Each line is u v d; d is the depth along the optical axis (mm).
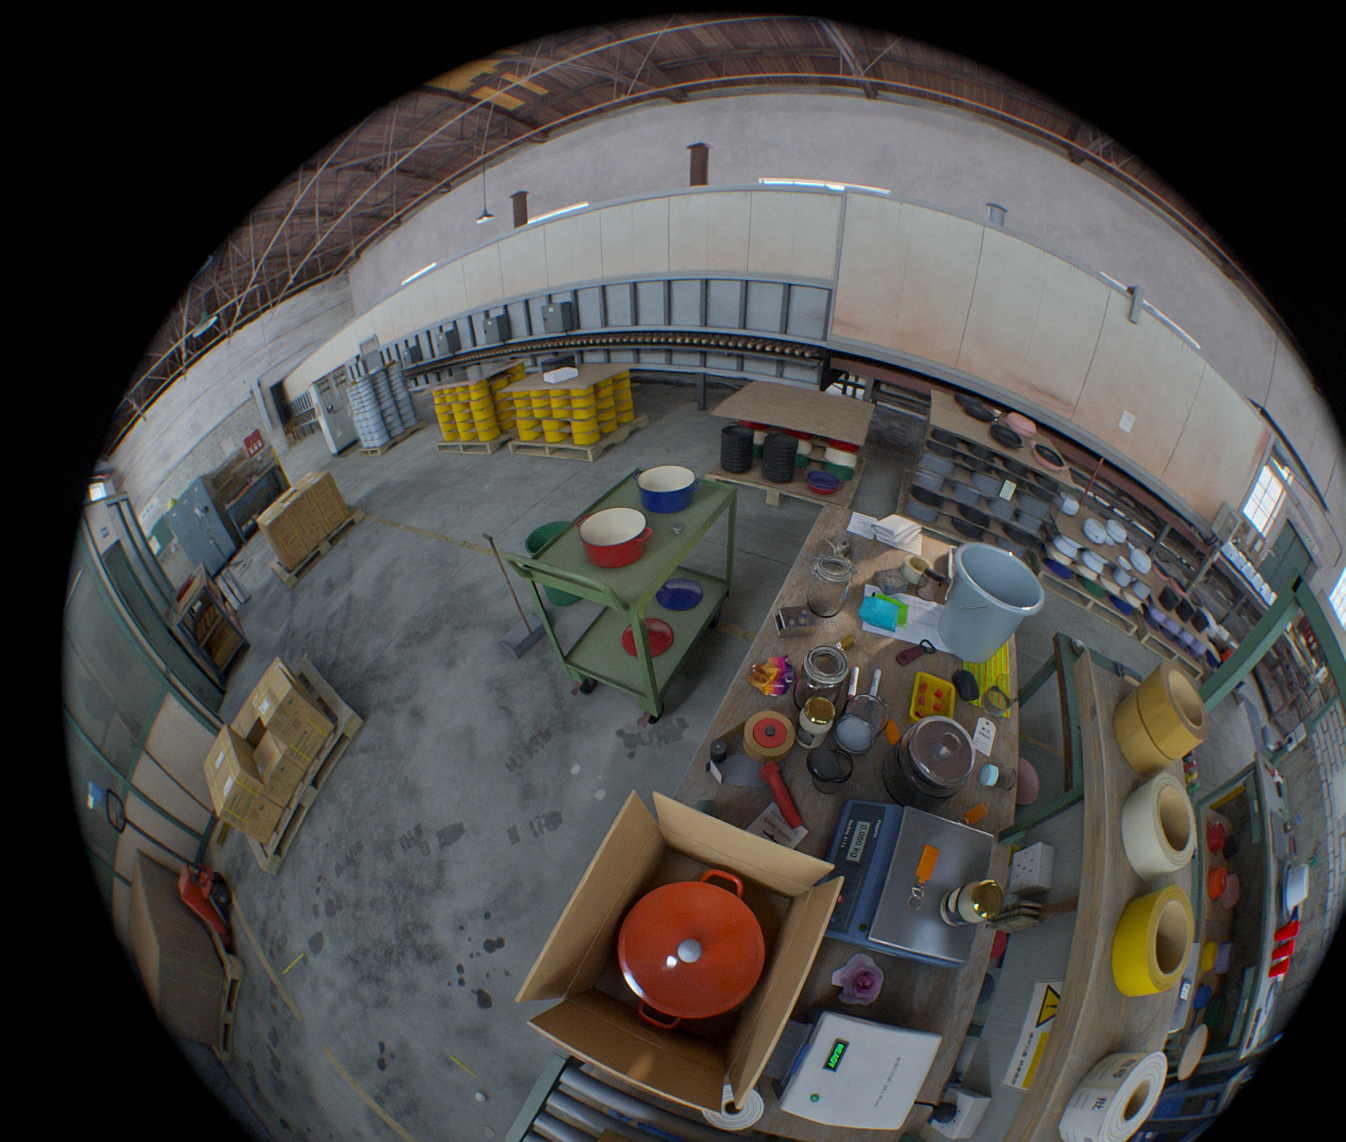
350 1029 835
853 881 705
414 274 5706
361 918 1210
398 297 3587
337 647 2146
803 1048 483
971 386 2868
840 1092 397
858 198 1769
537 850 1546
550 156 2953
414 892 1350
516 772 1746
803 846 809
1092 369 2008
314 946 1033
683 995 520
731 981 537
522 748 1819
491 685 2018
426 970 1150
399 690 1969
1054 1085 133
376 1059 787
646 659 1448
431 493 3349
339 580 2592
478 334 4233
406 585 2503
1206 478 1795
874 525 1417
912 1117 430
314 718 1490
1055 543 2492
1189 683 274
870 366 3457
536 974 390
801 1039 516
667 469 1612
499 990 1169
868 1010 599
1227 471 1509
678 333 3704
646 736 1888
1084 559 2412
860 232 2084
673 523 1525
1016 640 2338
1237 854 995
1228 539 1755
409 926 1252
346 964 1044
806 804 863
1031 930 525
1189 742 242
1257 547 2929
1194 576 2600
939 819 725
